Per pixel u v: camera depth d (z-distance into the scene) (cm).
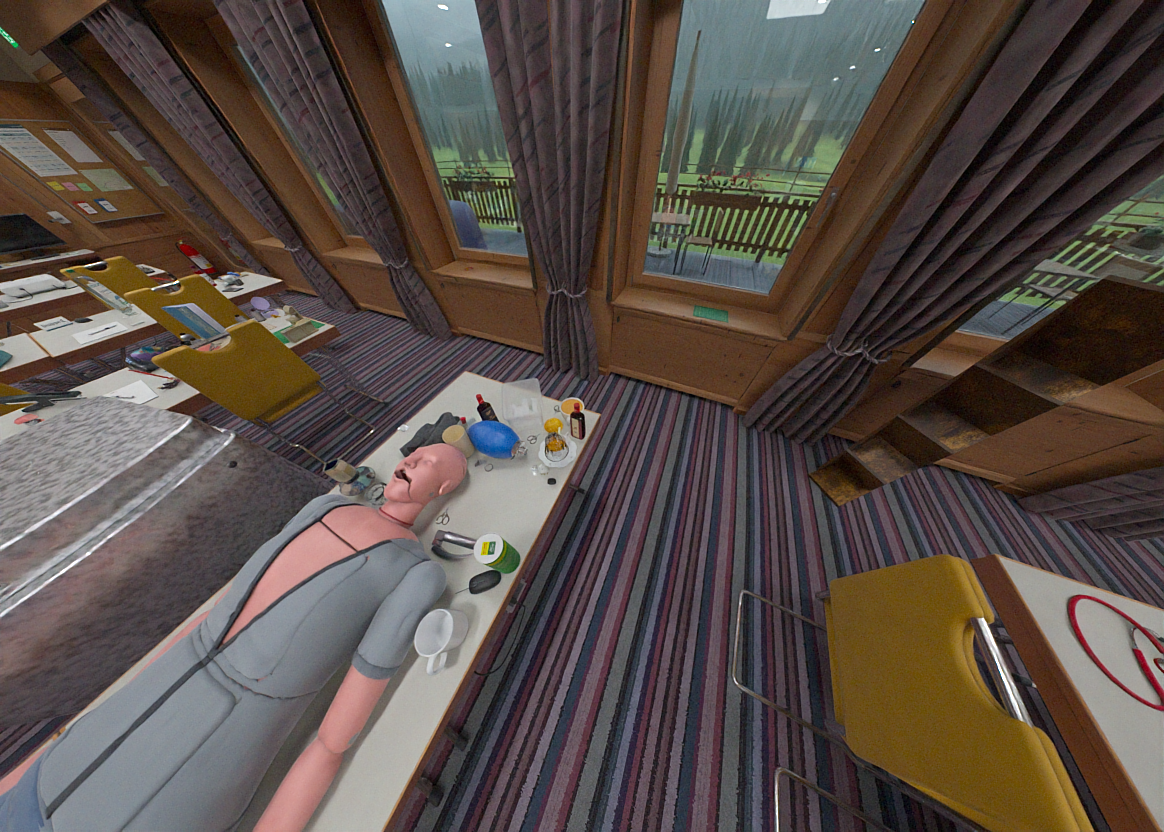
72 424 67.9
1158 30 49.9
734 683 97.5
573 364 215.7
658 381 209.3
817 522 141.7
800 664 101.7
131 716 33.5
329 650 43.5
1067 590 59.0
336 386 222.6
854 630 64.2
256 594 43.2
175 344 274.8
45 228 271.2
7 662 46.9
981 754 35.1
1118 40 54.3
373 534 54.0
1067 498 129.0
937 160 77.8
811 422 165.4
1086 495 123.6
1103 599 57.5
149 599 62.5
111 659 58.5
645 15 92.5
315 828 38.1
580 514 146.9
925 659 46.1
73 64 197.2
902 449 130.1
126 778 30.1
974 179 73.6
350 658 52.4
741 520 143.4
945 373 123.1
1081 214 70.2
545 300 197.2
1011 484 147.6
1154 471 108.3
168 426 67.5
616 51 89.3
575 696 96.6
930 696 43.5
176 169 264.1
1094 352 74.3
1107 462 120.0
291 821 35.5
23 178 259.6
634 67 97.5
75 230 291.8
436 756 85.8
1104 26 51.6
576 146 107.7
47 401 101.9
